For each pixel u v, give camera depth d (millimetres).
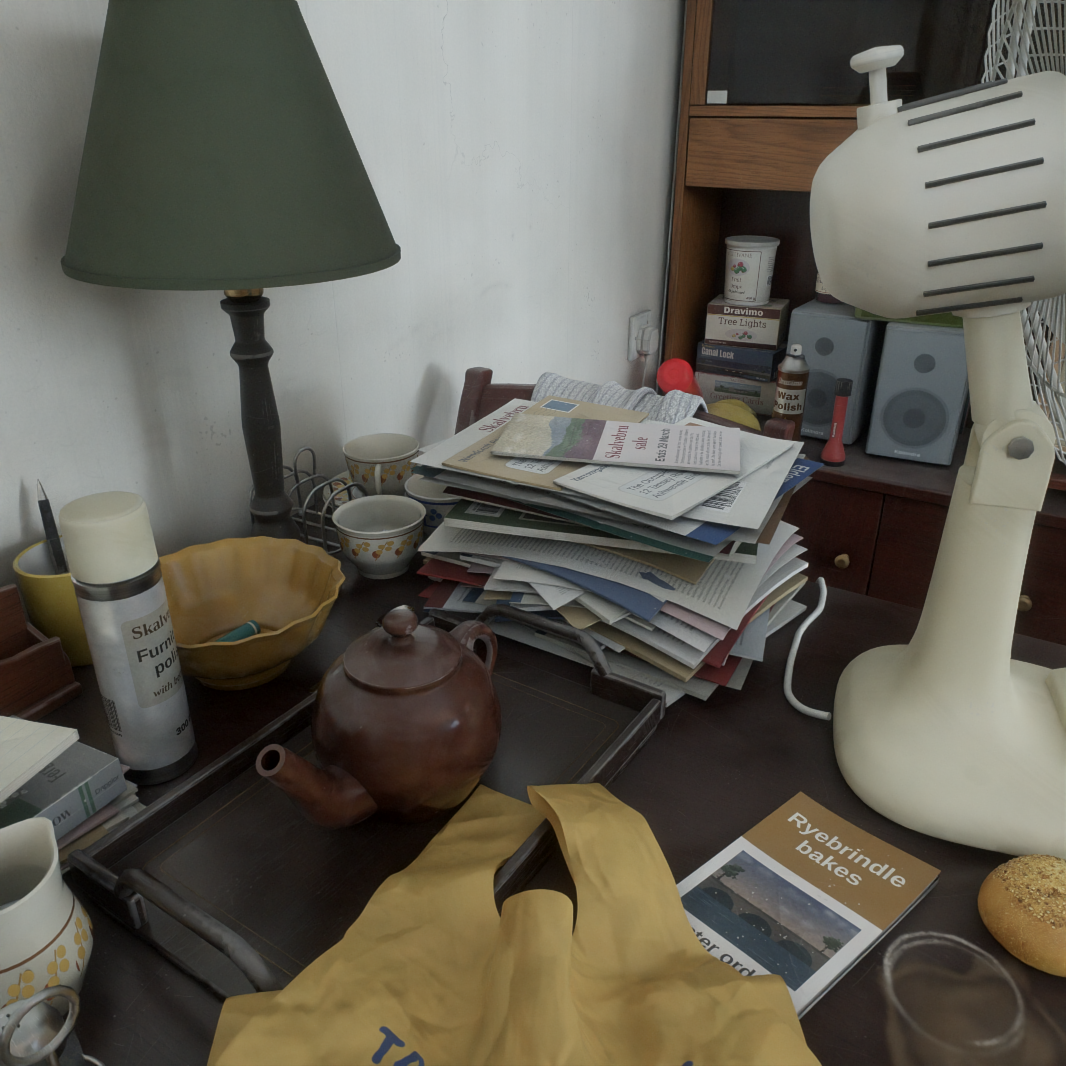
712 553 668
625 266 1674
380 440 1070
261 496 815
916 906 532
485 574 812
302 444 1055
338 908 523
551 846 563
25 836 473
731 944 500
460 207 1210
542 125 1334
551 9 1287
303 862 554
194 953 495
